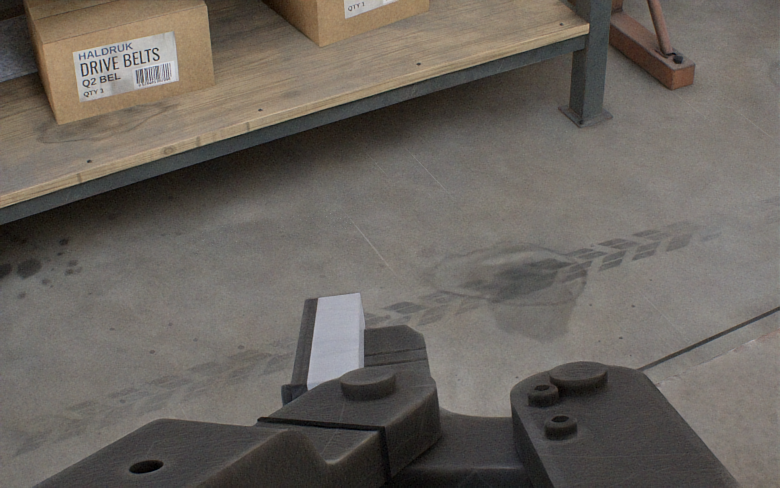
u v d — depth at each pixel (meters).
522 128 2.452
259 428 0.093
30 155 2.022
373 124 2.471
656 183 2.305
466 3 2.392
